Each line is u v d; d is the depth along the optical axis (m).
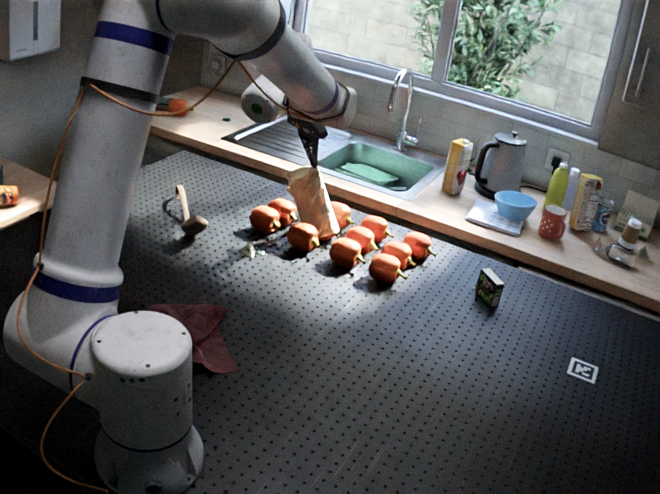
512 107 2.398
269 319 1.498
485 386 1.373
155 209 1.909
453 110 2.479
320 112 1.355
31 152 2.739
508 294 1.736
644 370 1.480
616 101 2.153
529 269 1.949
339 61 2.685
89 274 0.955
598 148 2.254
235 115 2.686
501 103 2.414
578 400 1.356
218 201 2.011
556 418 1.296
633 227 1.979
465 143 2.145
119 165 0.944
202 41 2.943
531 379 1.410
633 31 2.024
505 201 2.140
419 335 1.517
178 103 2.551
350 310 1.575
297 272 1.700
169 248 1.721
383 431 1.216
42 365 0.956
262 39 0.953
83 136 0.920
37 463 1.732
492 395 1.347
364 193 2.133
